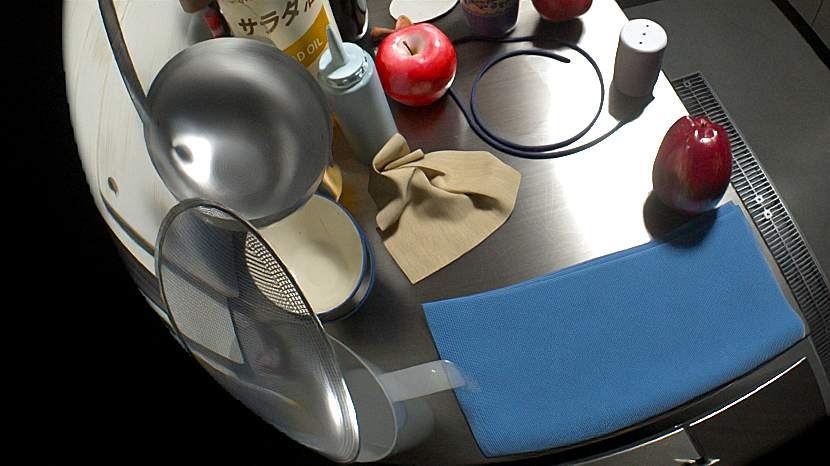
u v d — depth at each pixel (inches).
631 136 19.43
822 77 65.03
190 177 6.32
